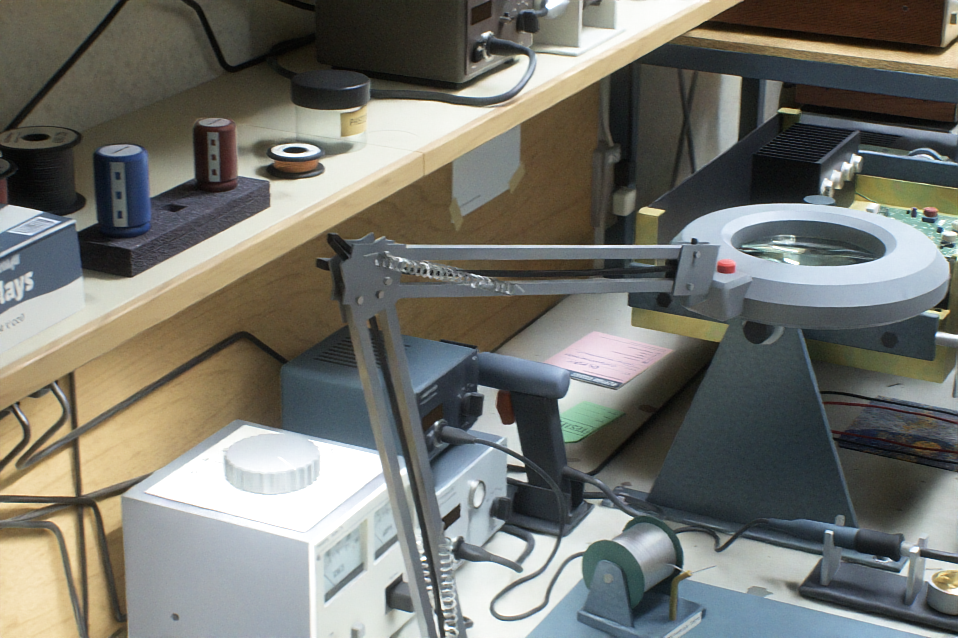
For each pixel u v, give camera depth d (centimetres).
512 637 177.2
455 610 146.8
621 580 175.3
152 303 129.4
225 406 187.0
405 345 188.4
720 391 193.1
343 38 180.0
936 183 230.9
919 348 186.3
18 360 119.2
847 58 242.0
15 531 161.5
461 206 224.2
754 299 161.0
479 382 195.7
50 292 123.5
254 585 163.8
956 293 187.8
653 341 242.4
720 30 253.2
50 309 123.8
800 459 191.6
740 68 248.4
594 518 198.8
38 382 120.1
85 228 135.5
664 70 282.1
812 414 189.5
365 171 155.1
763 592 185.3
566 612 180.9
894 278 161.8
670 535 178.9
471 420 189.2
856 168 228.3
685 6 210.3
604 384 229.4
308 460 168.5
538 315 256.8
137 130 164.8
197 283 133.8
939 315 192.8
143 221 134.0
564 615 180.4
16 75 156.4
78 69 163.3
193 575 166.4
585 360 236.0
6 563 161.2
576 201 254.2
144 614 170.3
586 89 251.0
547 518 196.4
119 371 170.7
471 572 188.2
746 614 181.0
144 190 133.4
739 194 225.2
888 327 187.0
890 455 212.8
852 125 291.6
